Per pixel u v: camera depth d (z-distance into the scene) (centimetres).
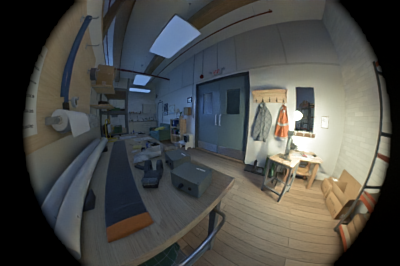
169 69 405.4
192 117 323.4
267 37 138.9
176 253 27.1
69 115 14.9
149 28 144.4
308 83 110.1
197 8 108.7
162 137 367.8
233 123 241.5
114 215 11.9
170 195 25.5
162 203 21.7
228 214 84.7
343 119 69.2
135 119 500.8
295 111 136.6
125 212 14.1
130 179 28.0
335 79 68.8
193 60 305.8
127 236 9.0
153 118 597.9
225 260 33.9
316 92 102.5
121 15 64.3
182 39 134.0
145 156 49.0
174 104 408.3
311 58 92.2
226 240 53.2
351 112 49.4
